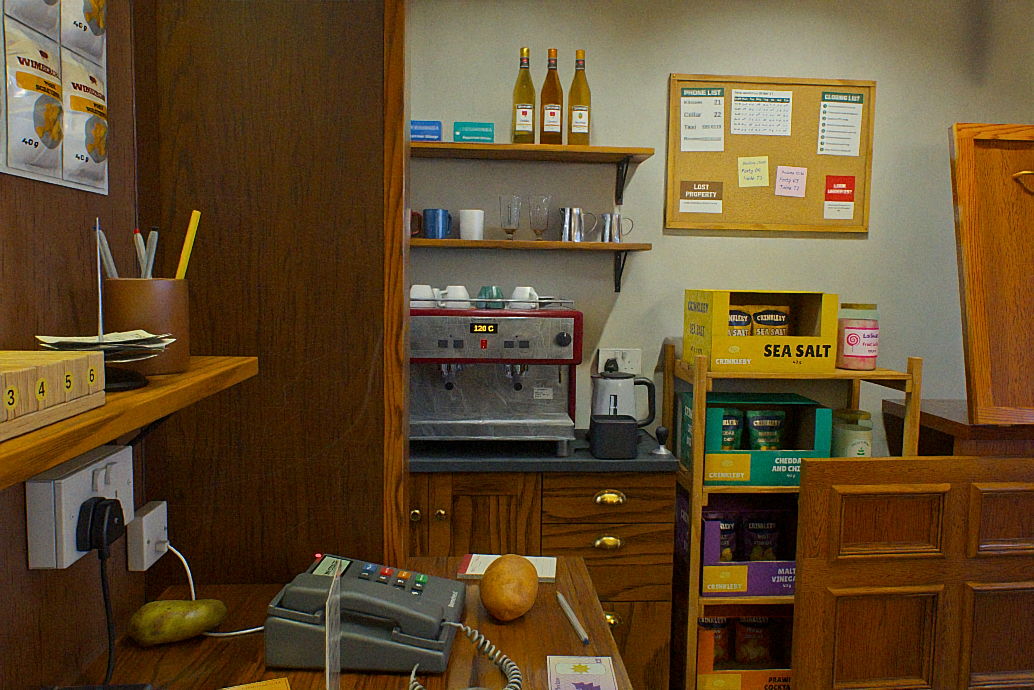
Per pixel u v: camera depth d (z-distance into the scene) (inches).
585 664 33.50
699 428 89.37
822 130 102.74
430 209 94.35
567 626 37.20
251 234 40.04
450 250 101.10
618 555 88.58
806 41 102.11
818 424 91.20
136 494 37.19
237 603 39.17
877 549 86.82
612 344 103.71
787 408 102.44
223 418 40.74
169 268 39.89
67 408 20.89
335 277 40.53
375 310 40.83
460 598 37.74
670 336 104.18
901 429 107.67
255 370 36.44
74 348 25.67
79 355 21.79
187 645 34.70
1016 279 89.91
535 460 85.99
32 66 27.03
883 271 105.54
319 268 40.43
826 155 103.11
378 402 41.25
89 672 32.24
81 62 31.15
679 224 102.25
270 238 40.12
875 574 87.37
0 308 26.35
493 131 93.85
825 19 102.04
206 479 40.95
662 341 104.16
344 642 32.19
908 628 88.96
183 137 39.39
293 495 41.35
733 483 91.25
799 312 100.35
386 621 33.84
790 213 103.43
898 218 105.06
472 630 36.62
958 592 88.88
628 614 89.27
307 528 41.56
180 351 30.48
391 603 32.60
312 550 41.68
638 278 103.20
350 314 40.75
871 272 105.43
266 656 32.39
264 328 40.49
